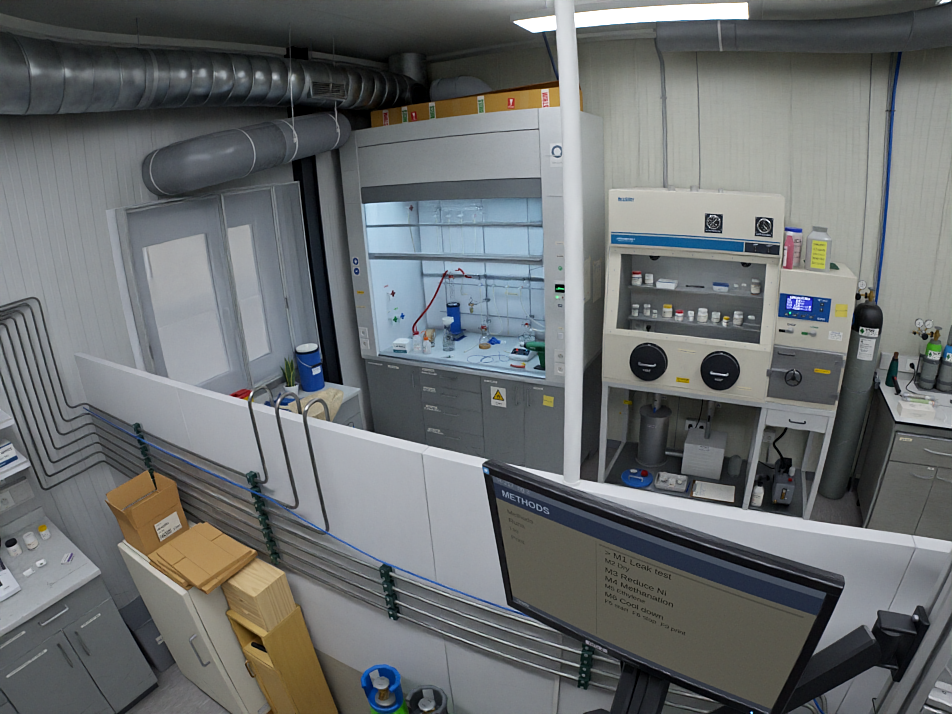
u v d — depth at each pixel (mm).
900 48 2279
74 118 2180
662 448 3940
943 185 2662
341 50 3611
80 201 2314
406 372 4301
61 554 2002
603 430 3673
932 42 2194
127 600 2756
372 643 1801
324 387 3841
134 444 2296
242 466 1803
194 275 2971
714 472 3707
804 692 734
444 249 4638
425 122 3454
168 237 2770
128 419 2237
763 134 3177
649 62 3376
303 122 3110
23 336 2142
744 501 3312
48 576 1853
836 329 2704
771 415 3055
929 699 677
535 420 3859
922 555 801
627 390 4224
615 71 3516
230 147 2523
